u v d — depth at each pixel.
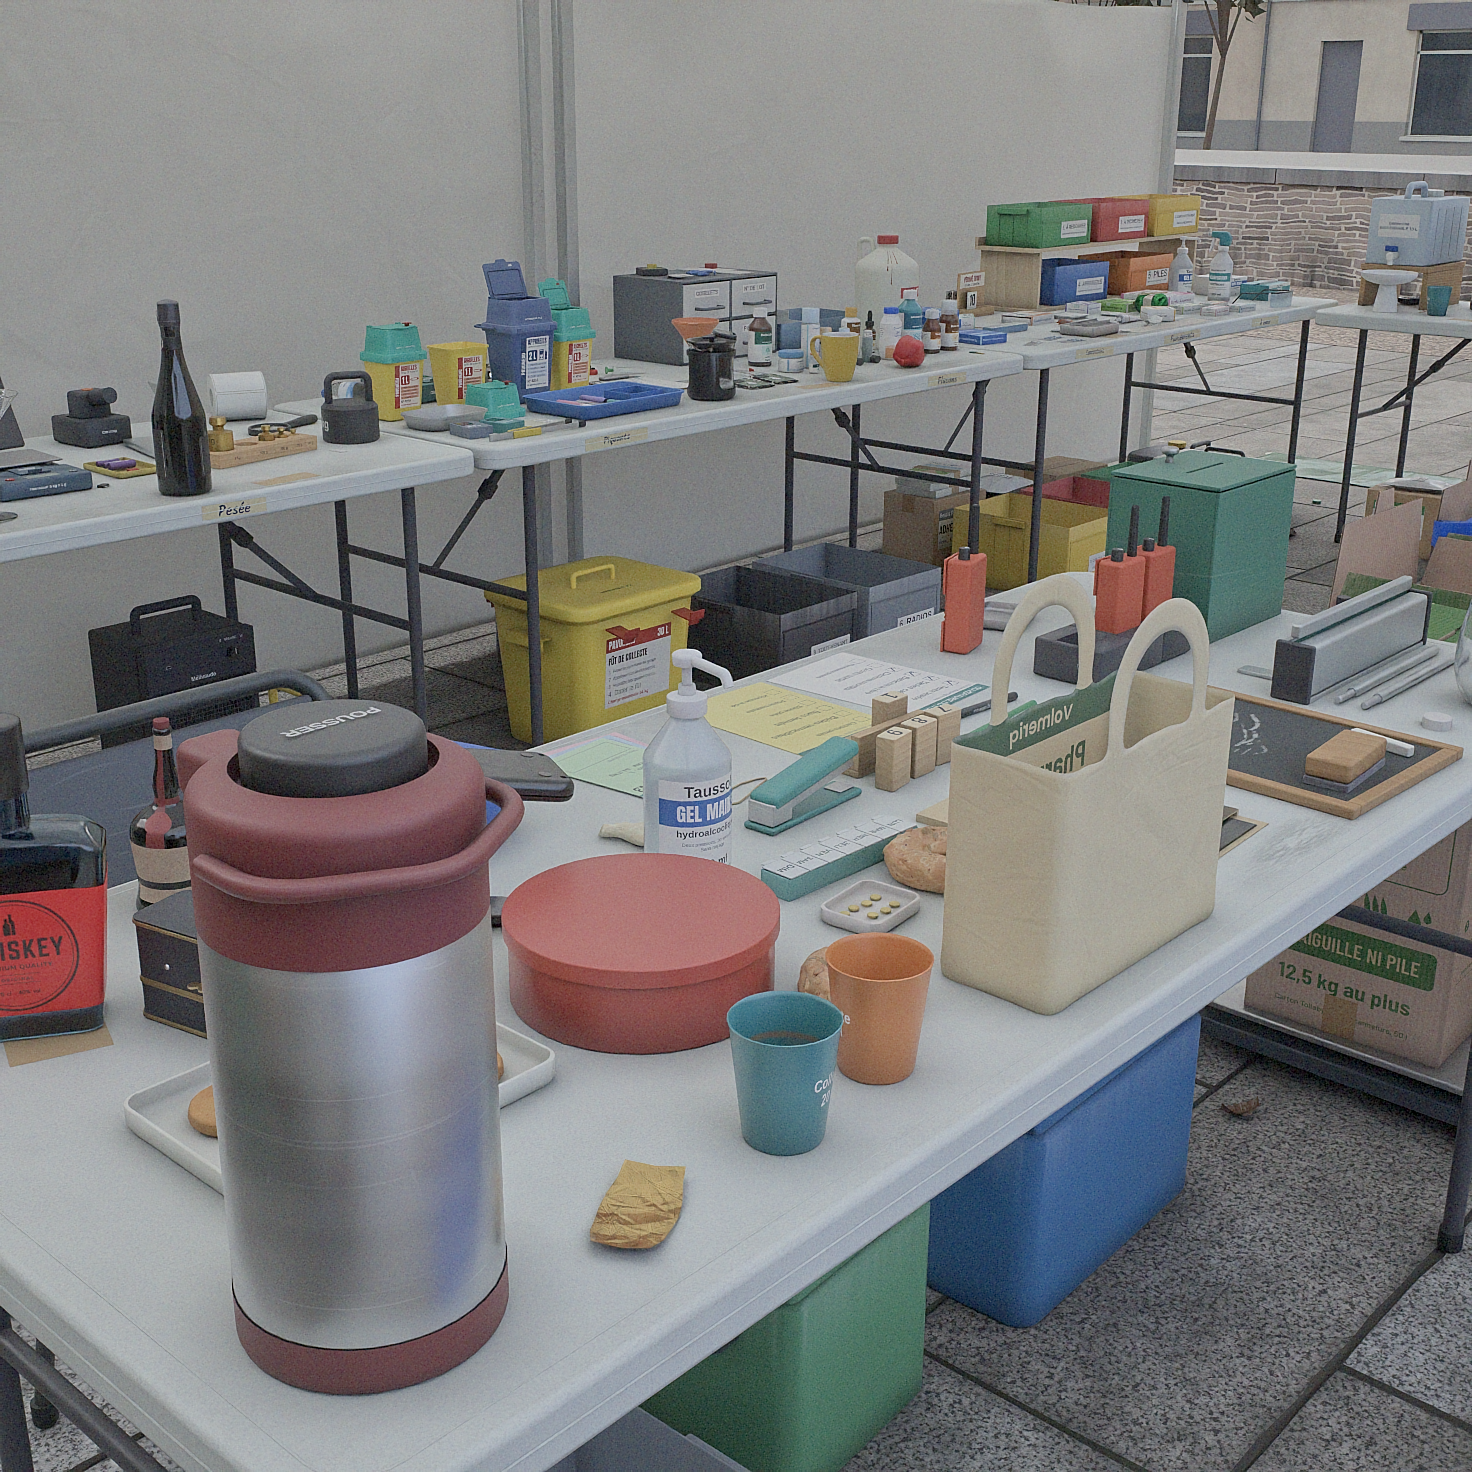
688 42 4.762
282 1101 0.884
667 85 4.736
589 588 3.986
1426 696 2.039
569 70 4.410
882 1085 1.236
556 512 4.799
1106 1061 1.322
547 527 4.706
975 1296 2.165
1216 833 1.460
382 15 4.058
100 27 3.597
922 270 5.724
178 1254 1.055
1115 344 5.004
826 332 4.484
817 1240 1.088
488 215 4.432
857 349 4.244
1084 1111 2.118
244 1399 0.938
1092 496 5.798
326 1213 0.902
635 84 4.655
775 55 5.016
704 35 4.799
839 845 1.575
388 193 4.198
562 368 4.034
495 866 1.585
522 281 3.966
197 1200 1.106
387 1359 0.934
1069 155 6.217
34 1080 1.240
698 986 1.266
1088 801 1.294
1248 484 2.212
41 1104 1.211
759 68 4.980
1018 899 1.320
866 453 4.908
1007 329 5.134
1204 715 1.399
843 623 4.457
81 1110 1.204
